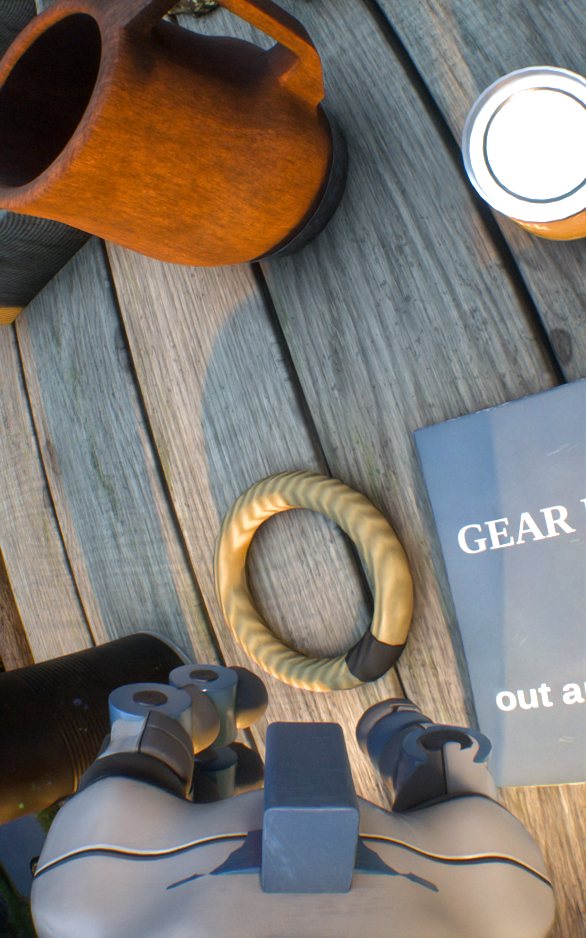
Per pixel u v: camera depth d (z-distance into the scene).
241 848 0.086
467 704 0.307
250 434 0.402
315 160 0.321
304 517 0.376
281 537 0.385
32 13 0.569
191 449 0.432
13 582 0.586
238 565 0.385
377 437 0.349
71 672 0.372
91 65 0.307
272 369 0.393
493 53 0.310
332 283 0.369
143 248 0.318
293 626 0.378
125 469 0.474
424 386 0.333
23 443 0.567
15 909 1.510
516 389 0.303
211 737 0.160
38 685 0.347
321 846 0.076
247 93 0.285
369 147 0.356
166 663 0.417
